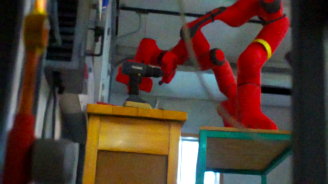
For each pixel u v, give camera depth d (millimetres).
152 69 2233
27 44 961
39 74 1177
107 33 4781
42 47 966
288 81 7616
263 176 3173
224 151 2619
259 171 3184
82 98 1975
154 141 2069
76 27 1480
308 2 772
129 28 6842
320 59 749
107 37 4942
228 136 2148
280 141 759
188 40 812
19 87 1177
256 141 2323
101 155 2037
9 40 708
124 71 2200
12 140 894
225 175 9653
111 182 2012
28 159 890
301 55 747
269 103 9959
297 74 748
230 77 3095
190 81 8915
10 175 878
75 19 1479
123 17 6515
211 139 2342
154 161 2052
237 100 2364
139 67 2210
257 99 2338
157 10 6168
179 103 9940
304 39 755
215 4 6005
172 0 5974
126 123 2078
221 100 9962
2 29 711
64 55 1428
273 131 2146
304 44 752
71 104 1933
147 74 2226
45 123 1522
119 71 2751
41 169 881
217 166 3132
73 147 911
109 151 2044
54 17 1228
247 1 2501
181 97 9930
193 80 8850
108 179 2014
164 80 2562
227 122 3080
